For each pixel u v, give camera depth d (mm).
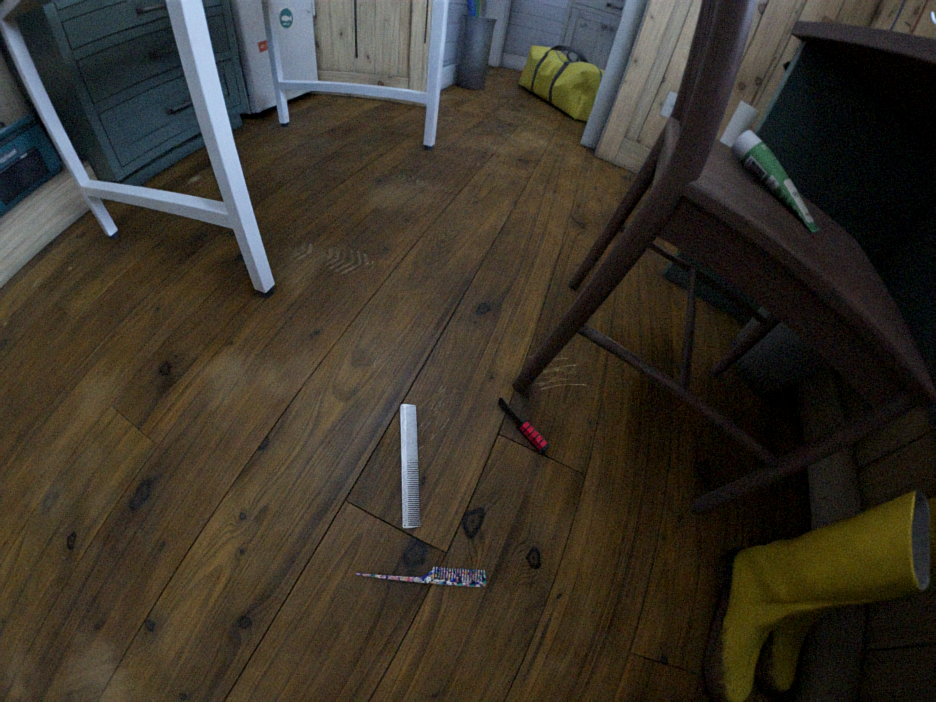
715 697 326
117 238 907
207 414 603
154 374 645
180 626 420
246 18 978
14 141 673
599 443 587
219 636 420
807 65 252
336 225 893
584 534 505
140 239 894
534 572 478
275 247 844
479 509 530
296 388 634
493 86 1879
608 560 482
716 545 478
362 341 690
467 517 523
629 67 909
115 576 446
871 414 198
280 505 527
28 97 723
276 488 540
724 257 259
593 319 743
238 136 1297
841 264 208
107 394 618
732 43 125
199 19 282
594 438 592
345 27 1267
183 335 696
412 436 587
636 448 581
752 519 496
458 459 572
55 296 780
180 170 1138
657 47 785
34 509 484
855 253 246
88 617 405
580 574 473
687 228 269
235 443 576
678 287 834
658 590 449
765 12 436
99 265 840
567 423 607
